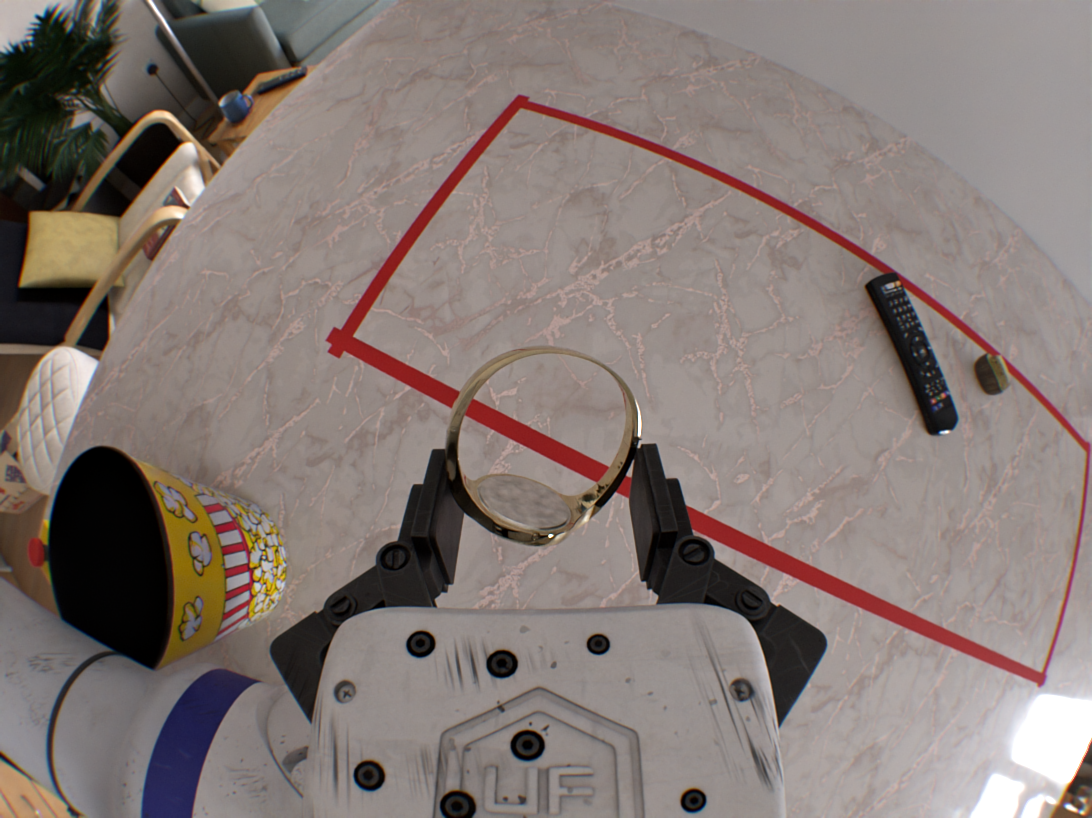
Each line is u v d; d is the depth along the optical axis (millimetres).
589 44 573
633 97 539
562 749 72
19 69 510
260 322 474
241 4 1149
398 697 80
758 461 423
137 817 86
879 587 385
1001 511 392
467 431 438
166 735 122
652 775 66
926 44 365
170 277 500
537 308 465
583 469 426
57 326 802
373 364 456
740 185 499
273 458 436
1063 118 270
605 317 461
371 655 88
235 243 505
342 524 420
